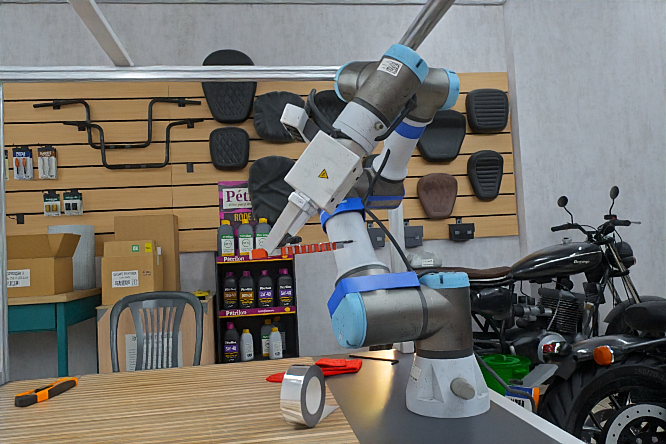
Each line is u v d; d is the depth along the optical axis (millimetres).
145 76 1244
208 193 3671
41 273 2884
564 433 703
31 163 3536
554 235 3853
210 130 3698
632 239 3924
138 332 2727
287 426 773
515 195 3937
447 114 3760
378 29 3910
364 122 679
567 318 3227
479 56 3992
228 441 724
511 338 3240
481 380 822
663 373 1753
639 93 3999
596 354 1702
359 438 716
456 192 3799
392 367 1124
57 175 3559
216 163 3592
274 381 1034
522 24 3919
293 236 713
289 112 676
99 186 3588
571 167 3899
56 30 3637
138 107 3649
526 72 3901
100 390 1047
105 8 3684
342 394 936
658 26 4051
